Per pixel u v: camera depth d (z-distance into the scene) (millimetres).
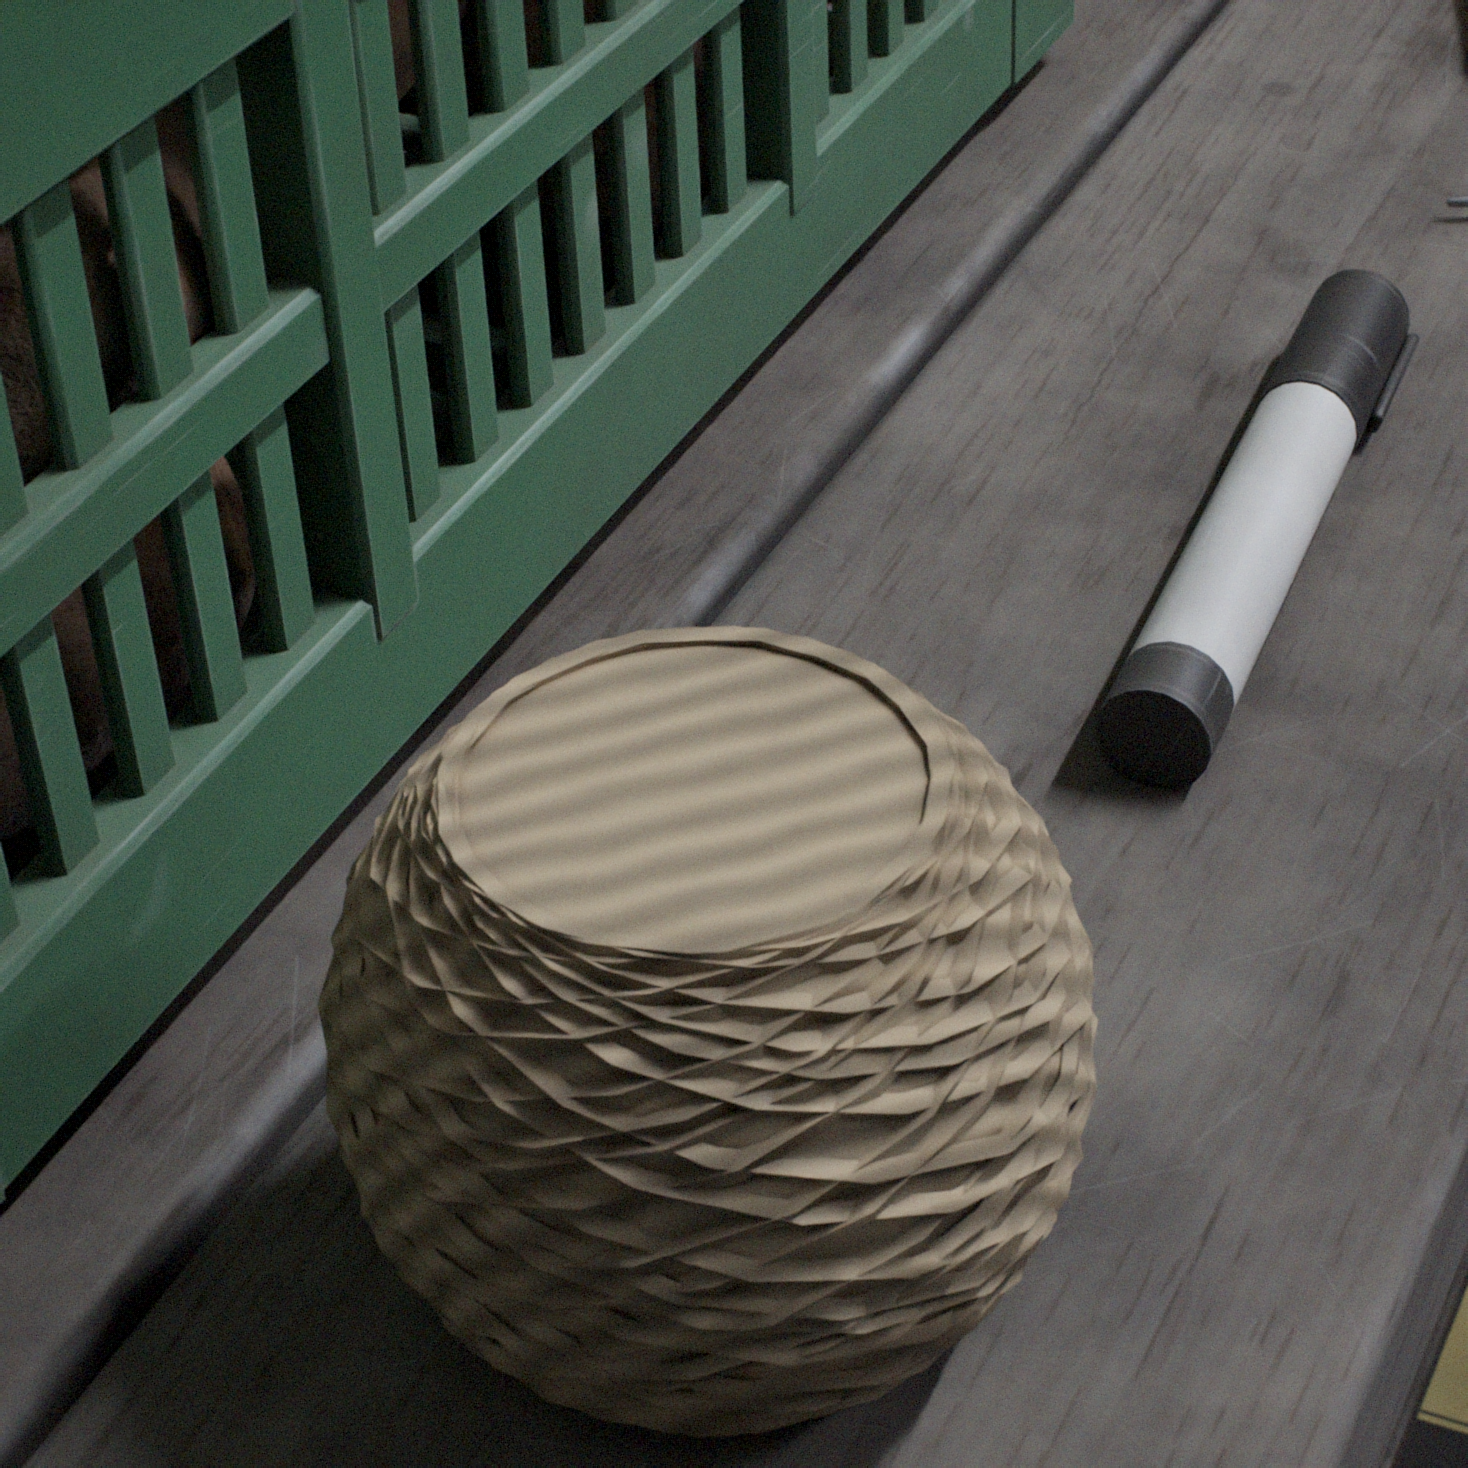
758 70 478
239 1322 341
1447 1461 1250
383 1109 298
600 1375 301
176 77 324
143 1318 351
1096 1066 370
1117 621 446
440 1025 291
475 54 482
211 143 341
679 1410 308
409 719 413
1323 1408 325
